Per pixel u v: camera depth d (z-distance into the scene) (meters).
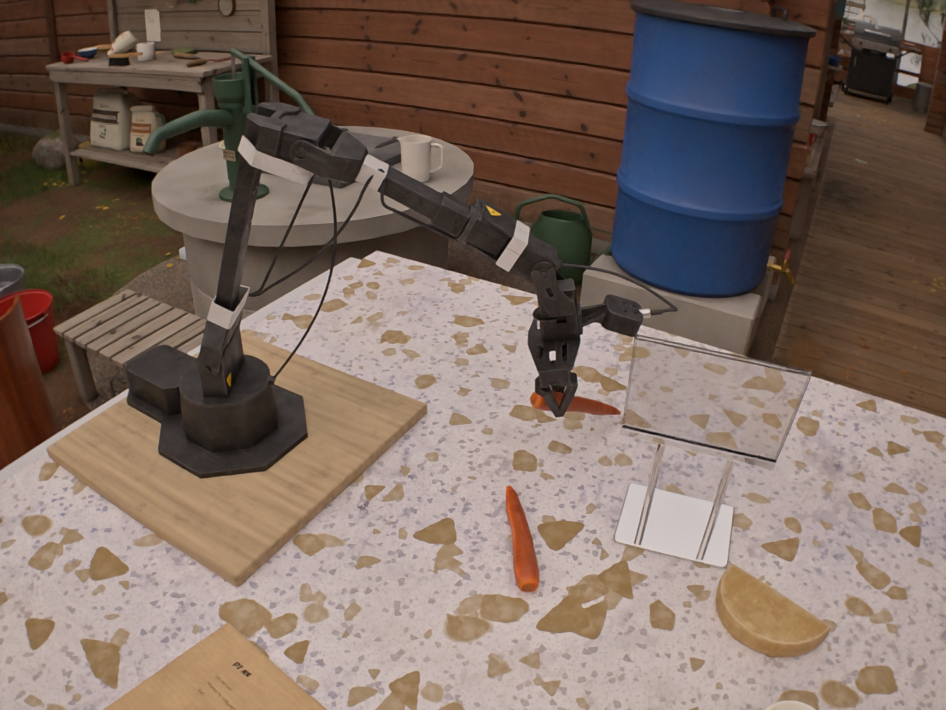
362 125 3.890
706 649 0.698
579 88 3.191
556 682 0.668
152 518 0.815
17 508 0.830
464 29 3.333
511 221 0.842
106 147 4.272
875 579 0.767
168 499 0.845
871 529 0.840
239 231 0.804
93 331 2.204
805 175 3.573
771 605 0.710
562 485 0.920
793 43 1.913
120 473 0.879
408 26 3.471
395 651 0.697
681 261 2.273
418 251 2.482
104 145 4.272
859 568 0.784
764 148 2.063
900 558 0.793
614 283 2.425
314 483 0.884
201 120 2.060
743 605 0.714
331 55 3.779
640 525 0.851
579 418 1.044
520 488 0.914
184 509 0.832
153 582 0.753
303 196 0.852
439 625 0.727
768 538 0.835
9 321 1.639
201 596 0.742
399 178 0.790
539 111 3.343
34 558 0.762
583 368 1.159
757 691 0.648
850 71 8.283
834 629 0.709
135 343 2.162
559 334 0.882
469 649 0.702
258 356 1.131
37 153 4.670
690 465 0.956
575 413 1.055
